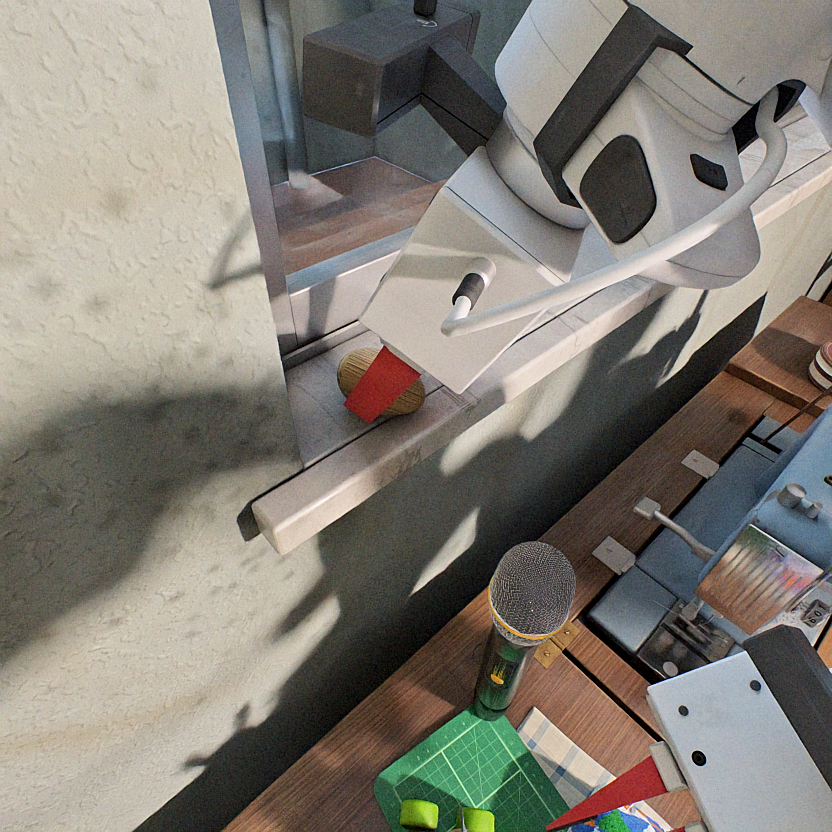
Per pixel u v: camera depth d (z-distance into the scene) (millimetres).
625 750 483
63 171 172
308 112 197
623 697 514
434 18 230
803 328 925
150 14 165
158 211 198
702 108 176
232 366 260
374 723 492
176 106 183
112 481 249
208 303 233
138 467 255
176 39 173
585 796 457
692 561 612
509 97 197
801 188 696
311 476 337
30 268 180
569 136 179
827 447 479
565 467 758
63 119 165
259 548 358
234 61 276
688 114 178
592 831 409
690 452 740
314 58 184
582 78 174
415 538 529
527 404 538
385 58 181
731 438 762
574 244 228
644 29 156
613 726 496
